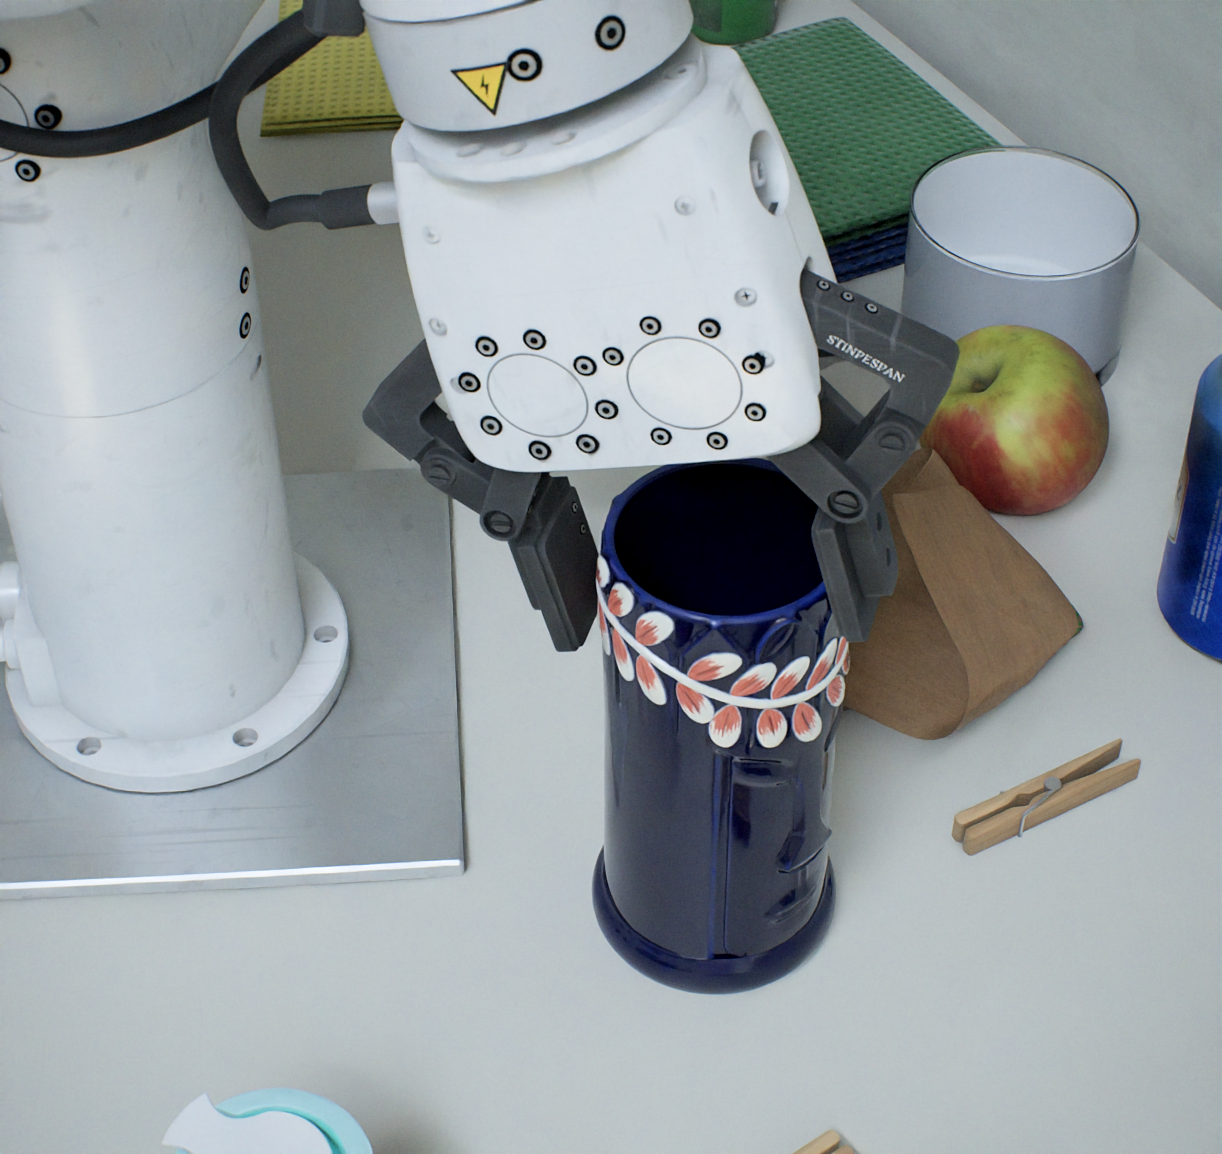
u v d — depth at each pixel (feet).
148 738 2.539
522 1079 2.285
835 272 3.222
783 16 3.803
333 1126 1.923
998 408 2.738
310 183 3.449
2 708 2.623
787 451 1.897
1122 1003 2.339
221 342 2.241
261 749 2.535
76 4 1.555
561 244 1.786
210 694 2.511
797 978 2.373
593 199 1.753
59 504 2.302
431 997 2.360
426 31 1.651
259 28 3.799
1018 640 2.595
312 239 3.341
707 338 1.815
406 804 2.515
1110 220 3.082
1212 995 2.343
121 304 2.124
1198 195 3.214
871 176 3.263
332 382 3.096
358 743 2.581
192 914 2.439
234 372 2.282
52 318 2.124
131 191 2.028
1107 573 2.810
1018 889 2.453
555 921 2.432
